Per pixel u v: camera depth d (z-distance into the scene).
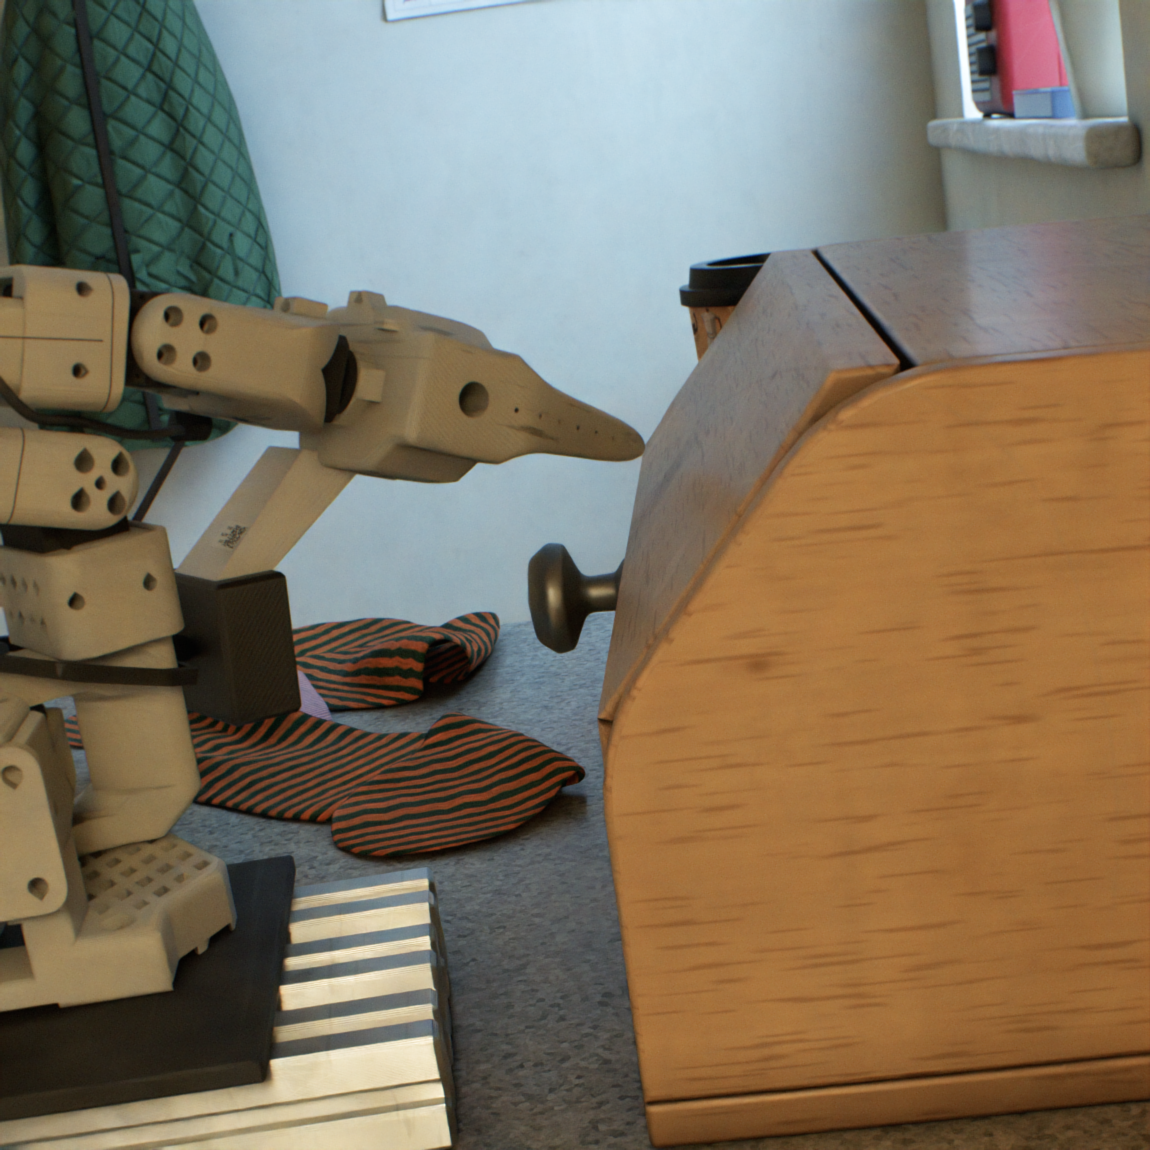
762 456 0.425
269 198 2.198
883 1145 0.443
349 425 0.555
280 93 2.153
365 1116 0.459
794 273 0.639
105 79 2.030
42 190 2.108
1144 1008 0.437
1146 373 0.385
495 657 0.889
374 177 2.187
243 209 2.133
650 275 2.222
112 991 0.477
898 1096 0.446
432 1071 0.456
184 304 0.491
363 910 0.533
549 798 0.678
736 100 2.147
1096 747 0.415
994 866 0.425
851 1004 0.438
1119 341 0.398
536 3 2.112
